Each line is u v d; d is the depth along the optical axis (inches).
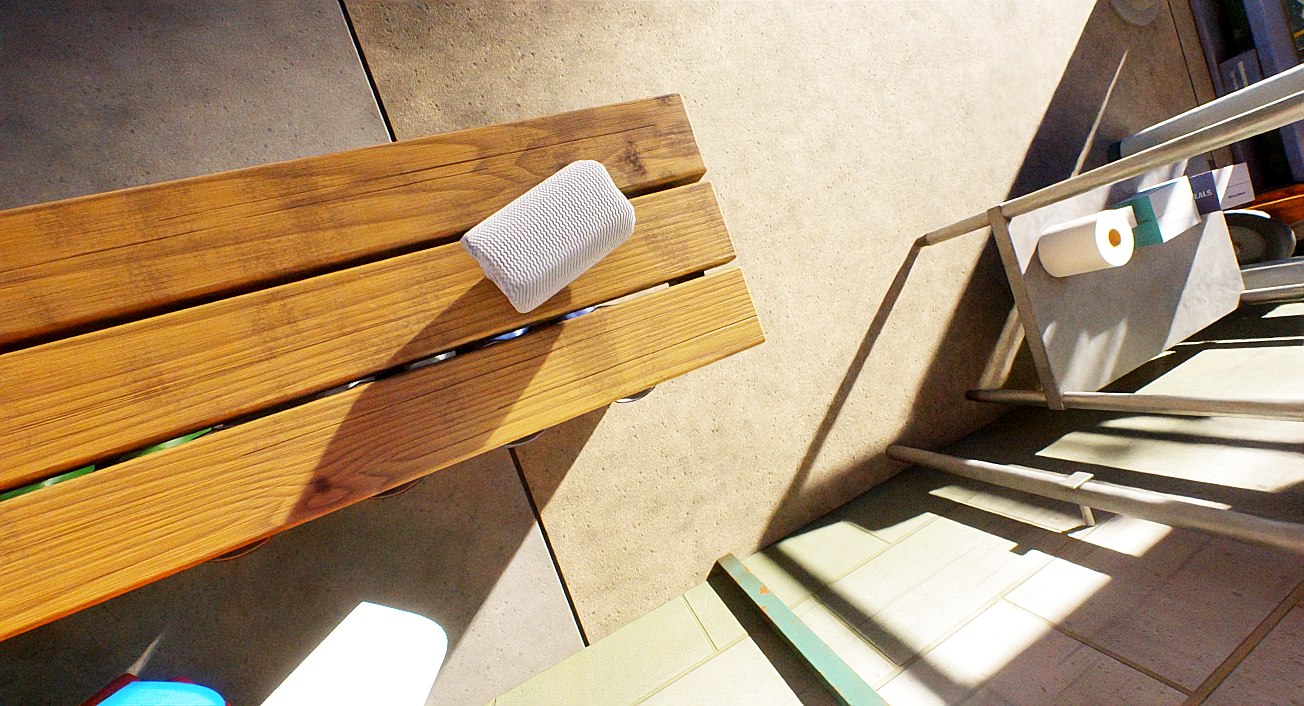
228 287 12.34
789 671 24.88
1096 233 33.40
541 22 35.10
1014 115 50.53
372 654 8.61
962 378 45.98
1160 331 41.58
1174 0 61.32
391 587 29.91
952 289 46.27
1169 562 23.30
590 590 33.74
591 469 34.28
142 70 27.55
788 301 40.34
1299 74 40.94
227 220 12.31
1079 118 53.89
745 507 37.92
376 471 13.03
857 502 40.12
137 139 27.29
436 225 13.88
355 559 29.40
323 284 12.90
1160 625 20.32
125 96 27.24
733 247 16.93
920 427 43.99
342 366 12.92
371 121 31.15
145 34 27.70
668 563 35.65
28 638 24.66
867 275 43.13
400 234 13.57
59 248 11.25
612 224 12.72
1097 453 34.79
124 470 11.38
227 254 12.27
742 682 25.26
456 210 14.08
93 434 11.24
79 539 11.06
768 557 36.51
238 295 13.04
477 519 31.71
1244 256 51.68
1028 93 51.44
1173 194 38.81
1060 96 53.08
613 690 28.09
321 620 28.66
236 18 29.15
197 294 12.12
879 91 44.88
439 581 30.78
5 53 25.74
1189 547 23.76
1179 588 21.72
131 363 11.54
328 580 28.89
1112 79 56.23
